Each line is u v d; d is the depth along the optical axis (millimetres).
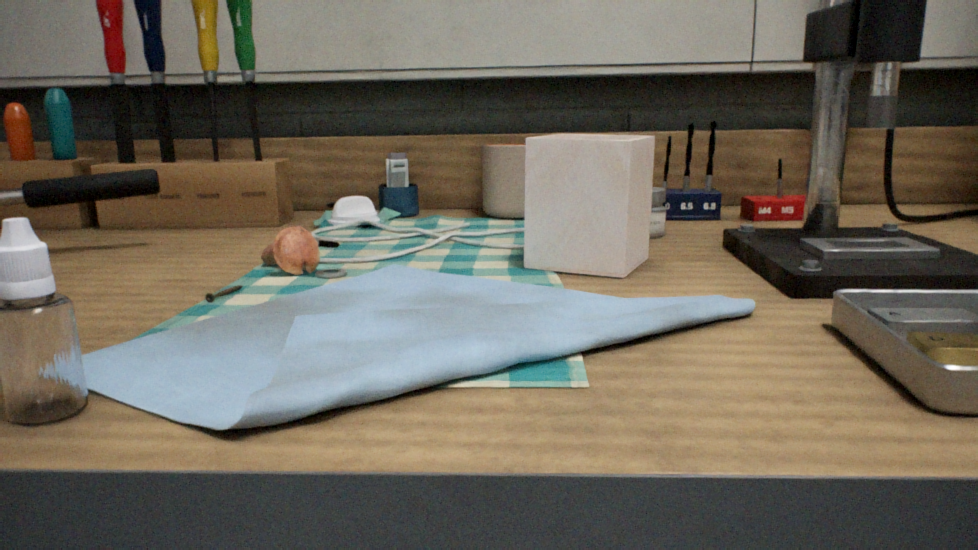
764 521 269
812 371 362
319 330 430
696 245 674
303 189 933
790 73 892
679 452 282
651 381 353
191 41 871
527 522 274
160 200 815
